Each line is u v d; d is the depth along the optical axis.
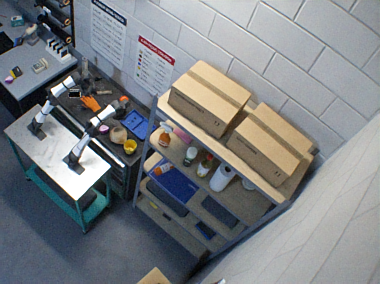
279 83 1.721
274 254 1.030
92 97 2.741
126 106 2.270
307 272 0.627
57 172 2.296
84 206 2.864
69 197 2.869
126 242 3.065
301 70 1.577
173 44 2.075
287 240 1.042
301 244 0.853
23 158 3.299
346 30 1.286
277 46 1.584
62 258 2.834
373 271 0.390
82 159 2.401
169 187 2.447
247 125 1.671
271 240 1.289
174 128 2.262
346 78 1.430
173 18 1.928
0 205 2.956
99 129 2.579
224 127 1.680
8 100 3.404
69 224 3.033
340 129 1.628
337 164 1.387
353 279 0.425
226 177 1.872
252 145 1.613
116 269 2.896
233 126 1.853
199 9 1.757
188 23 1.877
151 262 3.007
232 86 1.808
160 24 2.034
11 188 3.084
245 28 1.643
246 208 2.033
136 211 3.267
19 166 3.237
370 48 1.257
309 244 0.786
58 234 2.952
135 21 2.170
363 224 0.570
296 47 1.514
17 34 3.090
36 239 2.870
